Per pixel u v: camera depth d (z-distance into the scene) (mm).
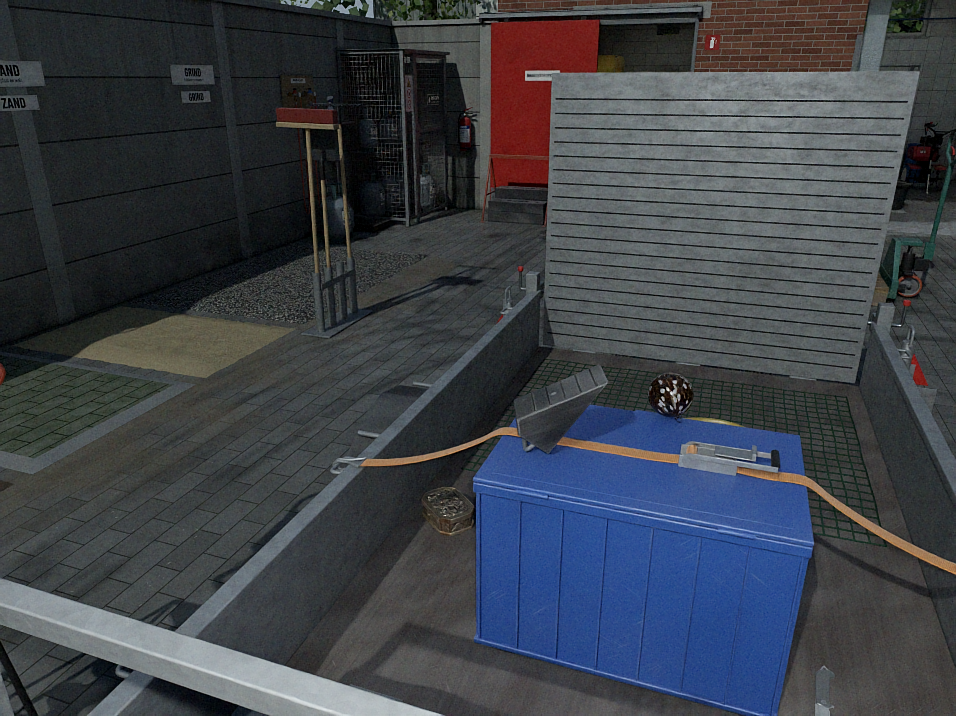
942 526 1635
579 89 2771
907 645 1504
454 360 4261
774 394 2698
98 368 4140
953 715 1339
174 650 634
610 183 2854
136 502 2836
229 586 1287
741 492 1299
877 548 1814
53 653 2091
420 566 1750
